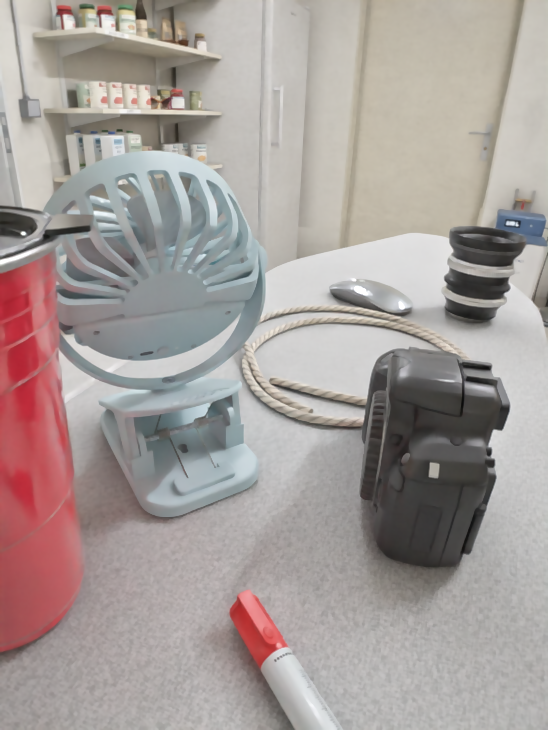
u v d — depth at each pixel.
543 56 2.574
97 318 0.258
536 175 2.844
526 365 0.455
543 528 0.270
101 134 2.258
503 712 0.181
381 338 0.498
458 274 0.528
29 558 0.177
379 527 0.248
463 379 0.237
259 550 0.251
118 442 0.314
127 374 0.413
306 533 0.263
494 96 2.866
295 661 0.186
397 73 3.027
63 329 0.268
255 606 0.203
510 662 0.200
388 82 3.071
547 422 0.368
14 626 0.186
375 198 3.428
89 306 0.248
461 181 3.152
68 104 2.190
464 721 0.178
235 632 0.210
